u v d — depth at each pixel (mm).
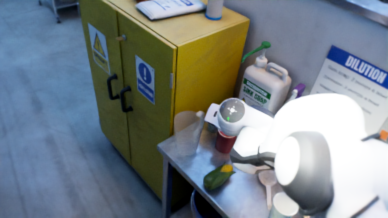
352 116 454
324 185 363
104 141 2294
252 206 1016
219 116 779
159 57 1149
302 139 394
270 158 614
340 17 1033
